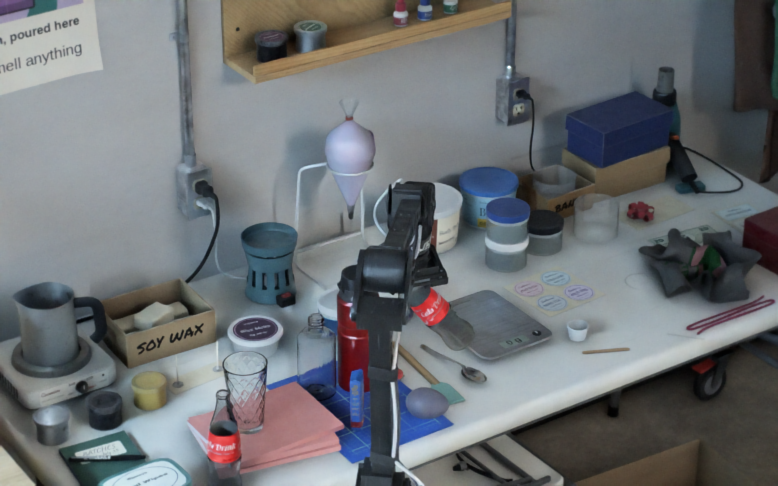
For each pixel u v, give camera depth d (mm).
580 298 3971
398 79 4158
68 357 3651
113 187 3863
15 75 3634
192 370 3737
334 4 3965
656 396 4990
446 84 4239
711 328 3870
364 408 3615
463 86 4269
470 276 4053
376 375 2964
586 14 4387
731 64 4724
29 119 3691
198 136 3927
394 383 2972
